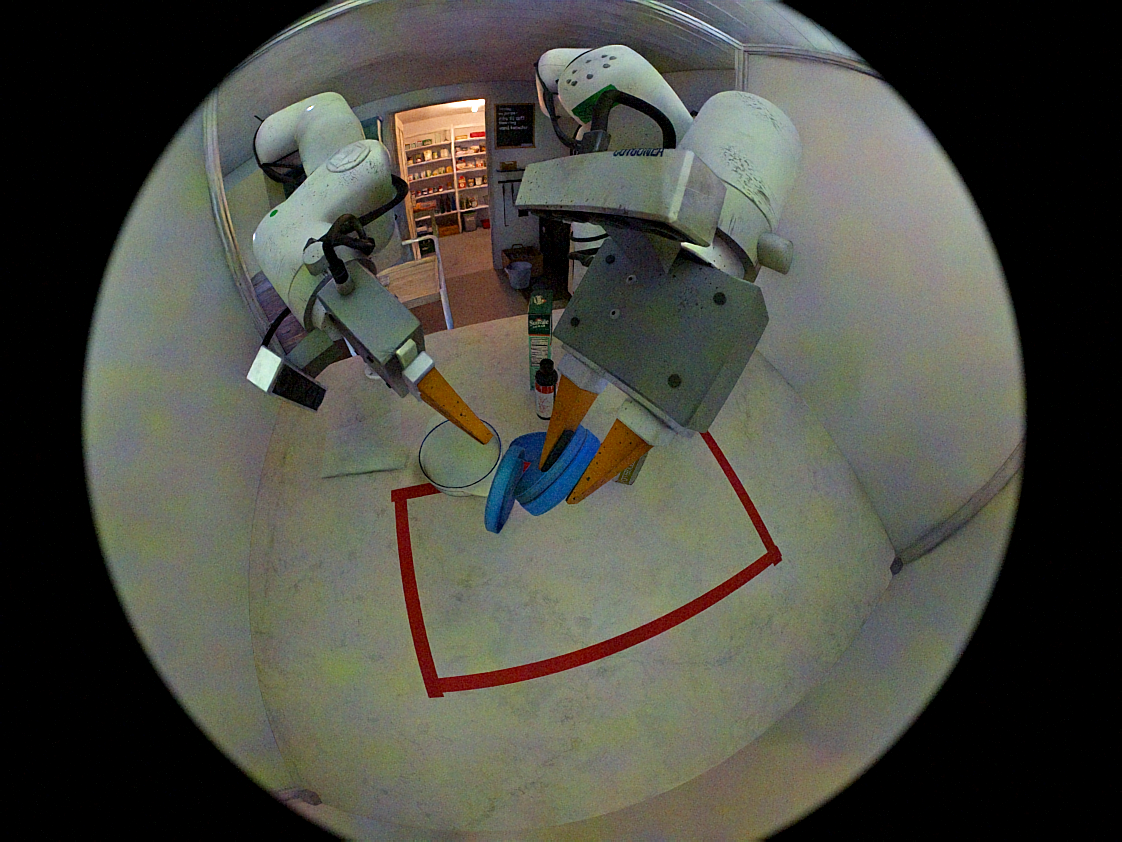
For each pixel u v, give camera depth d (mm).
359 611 315
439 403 184
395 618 319
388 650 285
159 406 152
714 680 260
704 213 66
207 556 203
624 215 76
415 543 399
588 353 161
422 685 259
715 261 113
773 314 643
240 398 401
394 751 172
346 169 140
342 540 385
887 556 310
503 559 394
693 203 62
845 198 286
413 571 370
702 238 72
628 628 328
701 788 114
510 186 2413
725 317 110
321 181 135
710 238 74
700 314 119
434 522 424
